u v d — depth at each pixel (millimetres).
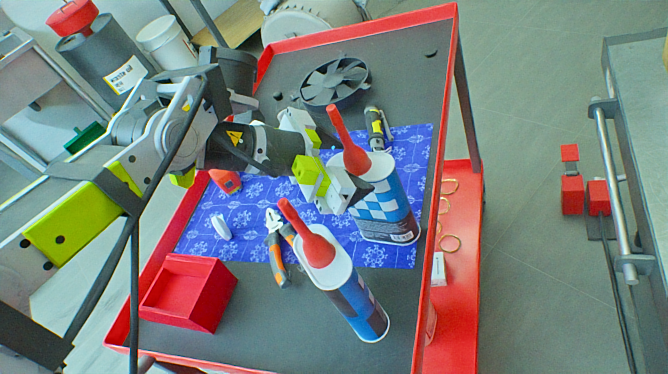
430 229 631
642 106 760
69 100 2913
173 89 428
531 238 1447
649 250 632
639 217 679
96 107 2557
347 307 512
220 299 706
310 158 488
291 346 630
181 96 385
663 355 1089
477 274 1144
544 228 1453
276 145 485
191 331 715
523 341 1255
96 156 367
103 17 2668
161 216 2290
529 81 1924
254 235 802
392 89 937
